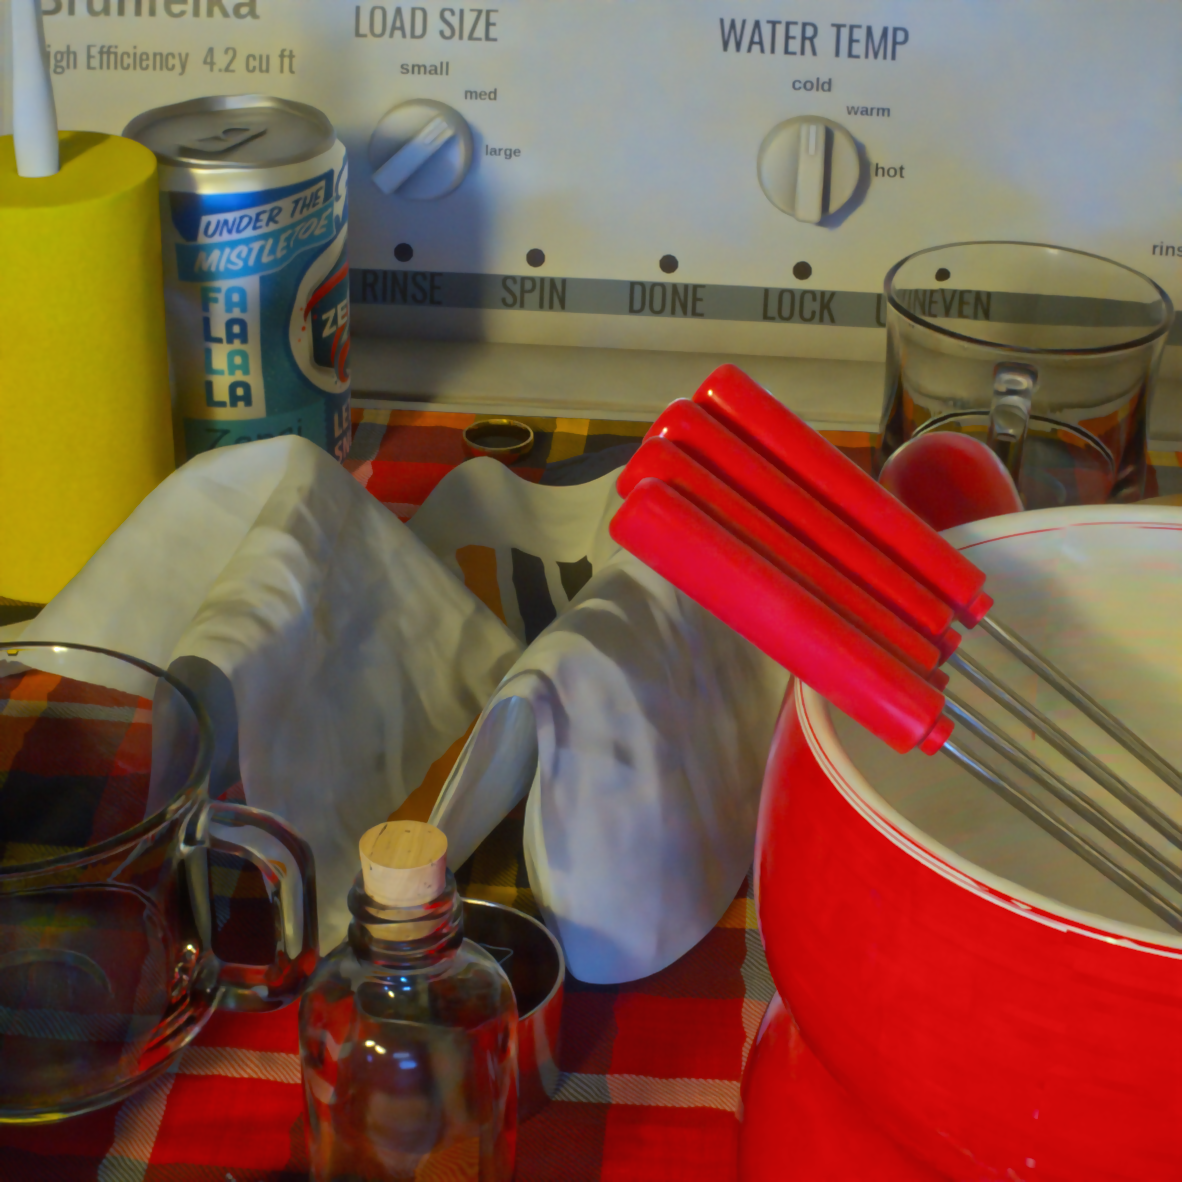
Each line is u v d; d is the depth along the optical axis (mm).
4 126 848
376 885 411
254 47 836
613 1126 500
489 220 847
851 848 354
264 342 708
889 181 835
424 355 848
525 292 853
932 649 380
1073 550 438
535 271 851
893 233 840
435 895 414
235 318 701
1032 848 449
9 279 636
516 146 840
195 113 730
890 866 347
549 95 835
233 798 600
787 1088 405
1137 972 325
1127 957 325
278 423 721
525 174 842
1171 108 822
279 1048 519
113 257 644
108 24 837
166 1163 486
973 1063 342
